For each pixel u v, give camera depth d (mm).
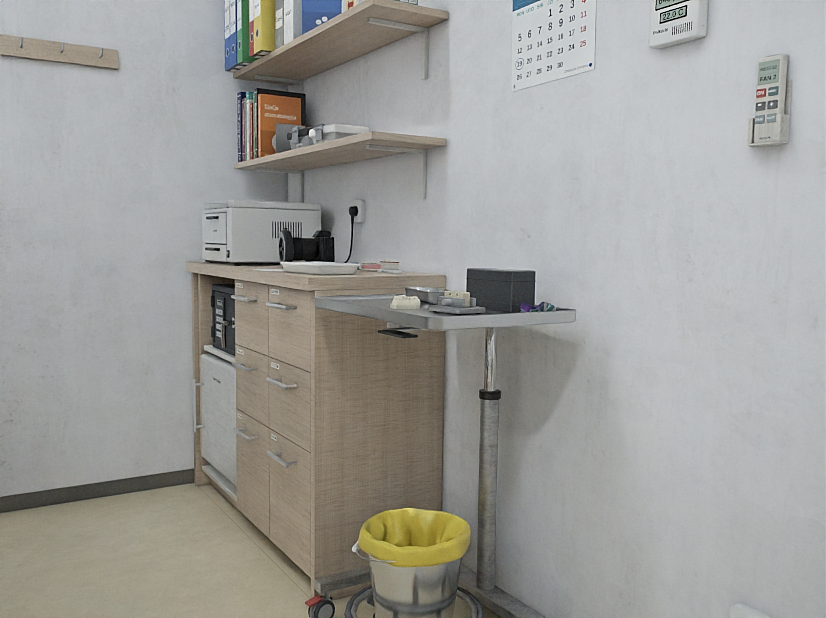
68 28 2761
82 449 2916
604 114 1693
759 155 1377
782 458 1361
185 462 3132
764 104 1337
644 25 1588
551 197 1851
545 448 1906
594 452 1761
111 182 2885
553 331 1864
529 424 1955
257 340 2423
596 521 1764
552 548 1898
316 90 2976
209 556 2431
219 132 3084
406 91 2405
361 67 2654
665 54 1545
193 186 3049
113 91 2860
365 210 2670
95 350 2909
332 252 2566
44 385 2825
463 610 2101
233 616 2050
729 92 1424
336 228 2873
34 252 2768
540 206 1887
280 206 2746
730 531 1459
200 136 3045
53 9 2730
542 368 1904
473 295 1826
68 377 2867
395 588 1768
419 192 2337
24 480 2818
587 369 1770
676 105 1527
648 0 1577
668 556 1589
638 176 1618
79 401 2895
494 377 1928
